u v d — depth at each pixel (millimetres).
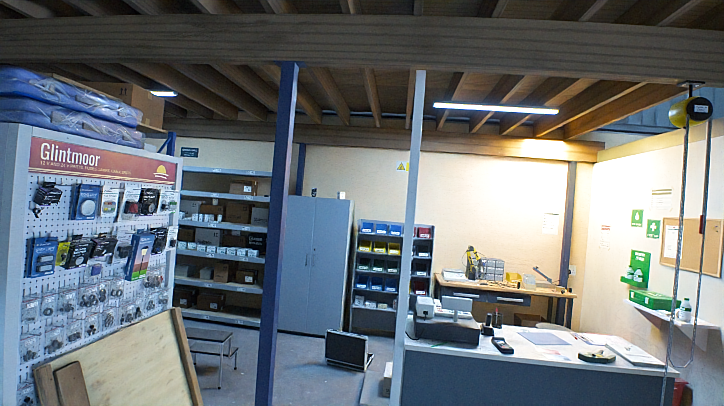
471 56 1837
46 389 1307
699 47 1699
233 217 4756
